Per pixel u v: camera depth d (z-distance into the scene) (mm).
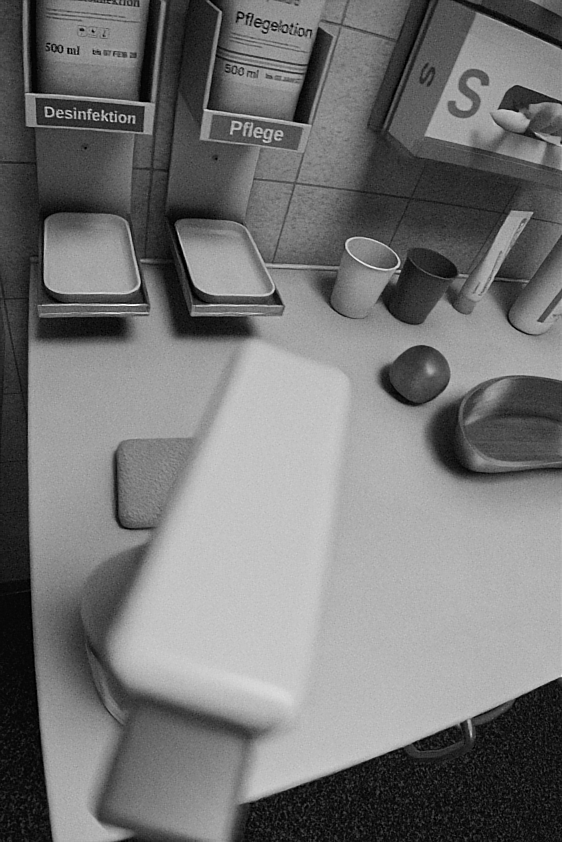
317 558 66
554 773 1075
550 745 1119
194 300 418
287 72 327
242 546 64
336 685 292
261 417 81
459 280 667
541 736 1130
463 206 579
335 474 78
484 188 565
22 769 863
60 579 293
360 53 408
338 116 452
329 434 82
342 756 267
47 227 417
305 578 63
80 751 239
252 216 515
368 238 524
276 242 550
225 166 458
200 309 406
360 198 533
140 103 310
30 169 410
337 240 571
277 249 557
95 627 149
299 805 937
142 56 300
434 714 293
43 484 330
